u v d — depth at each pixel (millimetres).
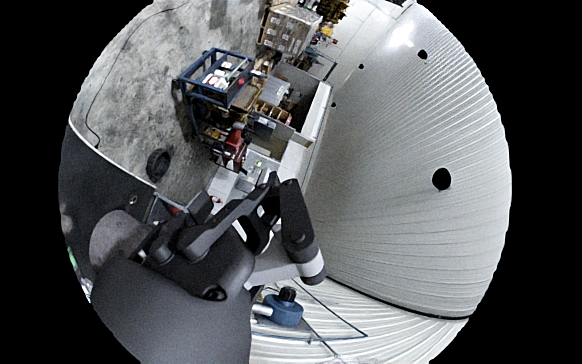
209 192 5289
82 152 171
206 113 2293
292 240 54
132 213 509
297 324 1247
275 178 127
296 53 3076
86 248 209
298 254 52
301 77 7551
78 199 180
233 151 2825
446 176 2147
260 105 6377
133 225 397
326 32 8908
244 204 87
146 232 416
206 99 1597
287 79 7778
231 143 2646
